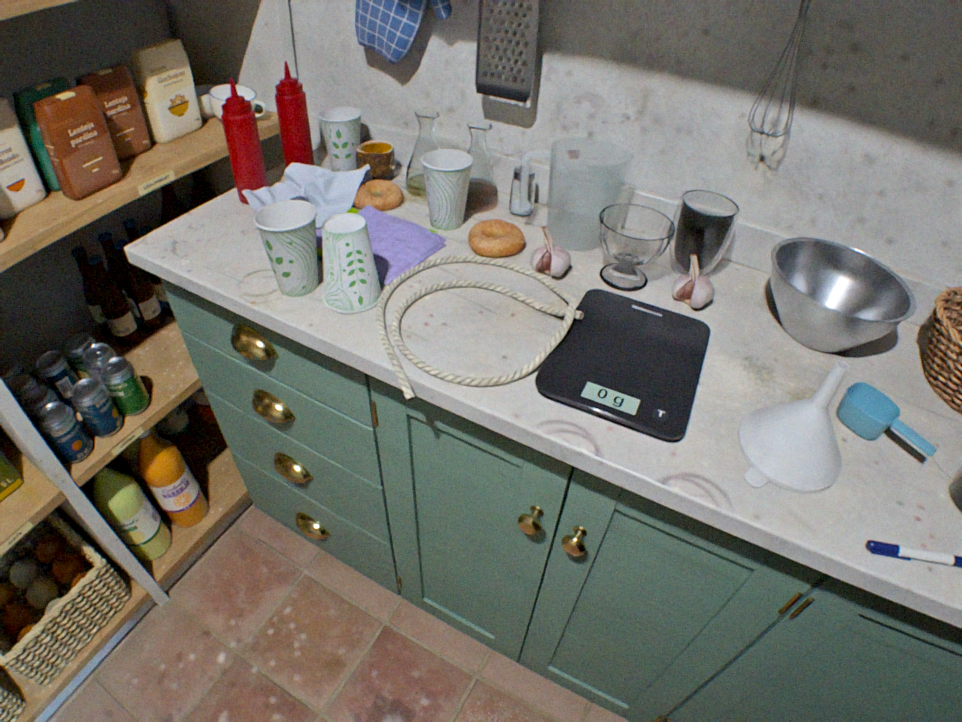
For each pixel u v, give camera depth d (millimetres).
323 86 1061
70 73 961
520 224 895
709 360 667
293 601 1293
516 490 737
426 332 679
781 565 565
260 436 1053
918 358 694
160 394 1081
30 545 1177
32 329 1089
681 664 795
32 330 1090
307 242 672
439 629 1268
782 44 660
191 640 1195
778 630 634
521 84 823
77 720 1020
